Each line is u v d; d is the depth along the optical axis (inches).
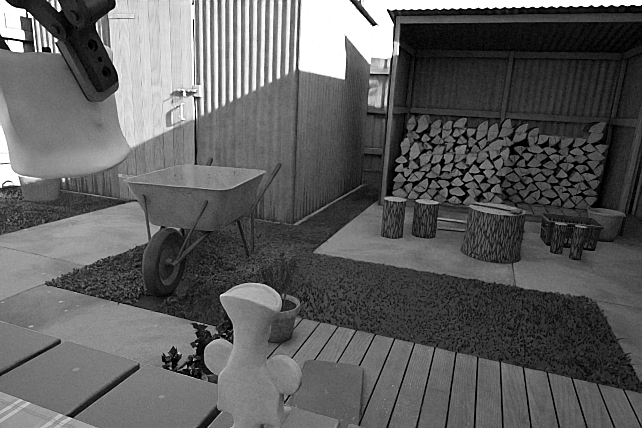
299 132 153.97
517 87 206.53
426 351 80.60
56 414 20.04
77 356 24.53
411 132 209.96
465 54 208.95
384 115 281.53
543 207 191.72
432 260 128.71
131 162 175.80
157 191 97.58
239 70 152.69
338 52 179.80
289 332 81.06
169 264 95.08
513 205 192.63
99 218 153.53
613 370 77.48
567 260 134.90
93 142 10.85
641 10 148.61
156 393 21.84
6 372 23.32
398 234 147.90
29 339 25.94
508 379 73.44
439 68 216.39
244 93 153.67
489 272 121.52
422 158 189.69
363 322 88.78
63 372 23.08
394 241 144.85
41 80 9.88
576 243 134.49
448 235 154.89
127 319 86.39
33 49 189.90
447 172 189.30
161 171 114.38
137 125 170.90
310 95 157.81
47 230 137.72
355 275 114.47
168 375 23.29
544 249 144.63
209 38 154.00
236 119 156.95
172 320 86.90
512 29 177.65
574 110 200.37
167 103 164.08
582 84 197.66
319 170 177.52
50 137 10.31
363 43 210.75
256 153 157.67
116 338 79.55
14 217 148.74
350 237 146.70
